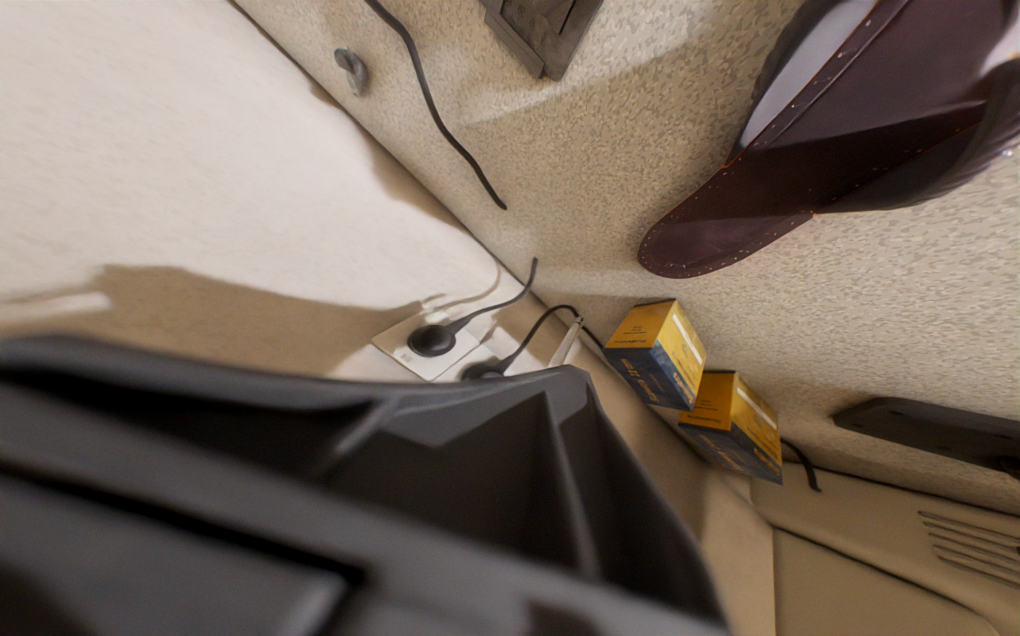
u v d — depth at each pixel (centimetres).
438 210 28.1
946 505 20.6
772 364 20.3
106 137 15.5
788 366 19.6
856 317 14.5
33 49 14.8
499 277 30.4
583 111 13.9
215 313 15.9
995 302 11.2
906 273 12.0
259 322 17.0
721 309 18.9
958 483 19.5
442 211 28.4
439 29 14.7
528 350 29.6
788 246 13.7
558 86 13.7
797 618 21.4
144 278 14.7
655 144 13.4
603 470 5.5
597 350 34.1
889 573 21.2
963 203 9.6
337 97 23.5
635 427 36.9
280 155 20.7
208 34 20.3
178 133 17.5
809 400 21.1
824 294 14.5
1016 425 13.9
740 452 19.0
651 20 10.3
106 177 15.0
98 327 13.3
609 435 6.1
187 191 16.9
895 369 15.5
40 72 14.7
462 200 25.3
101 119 15.6
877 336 14.7
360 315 20.6
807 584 22.6
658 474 36.8
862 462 23.3
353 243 21.9
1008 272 10.3
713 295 18.4
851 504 23.5
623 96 12.6
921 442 17.5
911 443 18.0
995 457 15.6
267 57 22.4
